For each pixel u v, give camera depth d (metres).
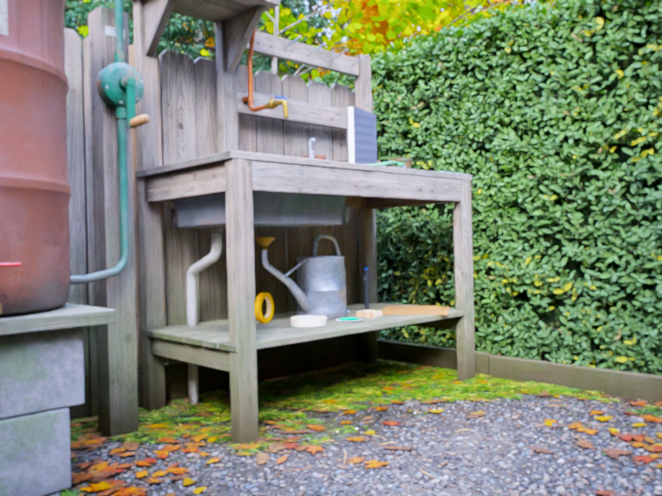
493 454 1.668
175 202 2.137
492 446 1.733
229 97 2.432
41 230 1.458
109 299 1.888
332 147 2.933
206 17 2.381
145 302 2.184
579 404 2.153
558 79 2.531
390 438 1.831
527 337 2.613
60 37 1.571
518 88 2.642
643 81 2.324
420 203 2.718
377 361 2.987
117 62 1.866
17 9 1.409
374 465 1.591
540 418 1.994
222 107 2.418
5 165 1.376
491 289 2.712
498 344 2.685
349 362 2.977
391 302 3.211
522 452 1.680
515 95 2.696
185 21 14.534
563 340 2.540
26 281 1.414
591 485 1.440
